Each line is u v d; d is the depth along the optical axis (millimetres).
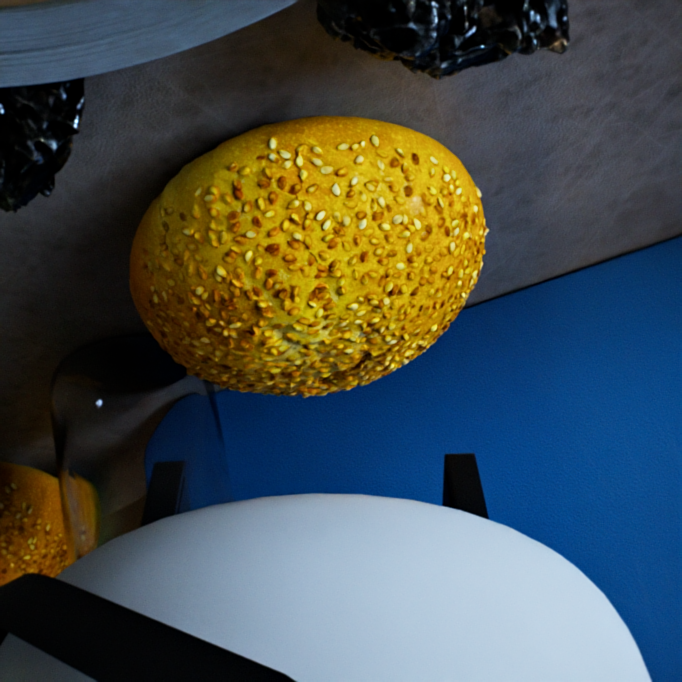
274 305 200
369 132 199
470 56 178
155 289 209
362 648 99
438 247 206
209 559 111
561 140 233
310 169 193
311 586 106
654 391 277
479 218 217
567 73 212
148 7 111
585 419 280
